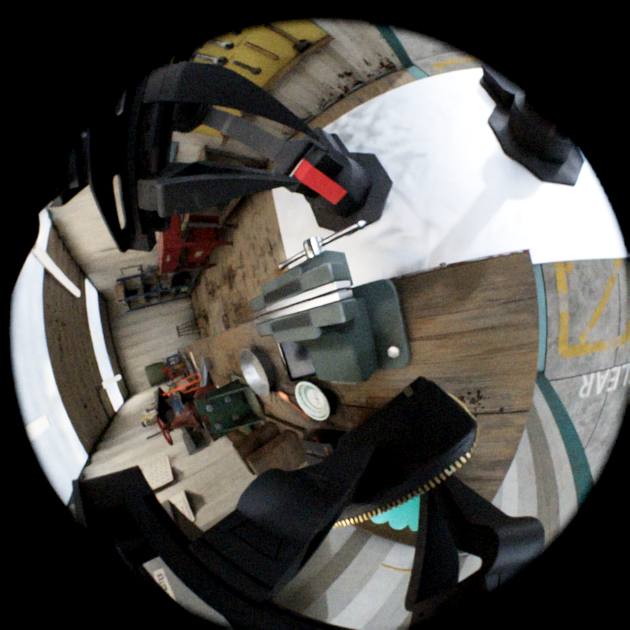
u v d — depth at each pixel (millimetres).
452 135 166
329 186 261
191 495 505
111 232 54
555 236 120
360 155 286
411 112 183
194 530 255
